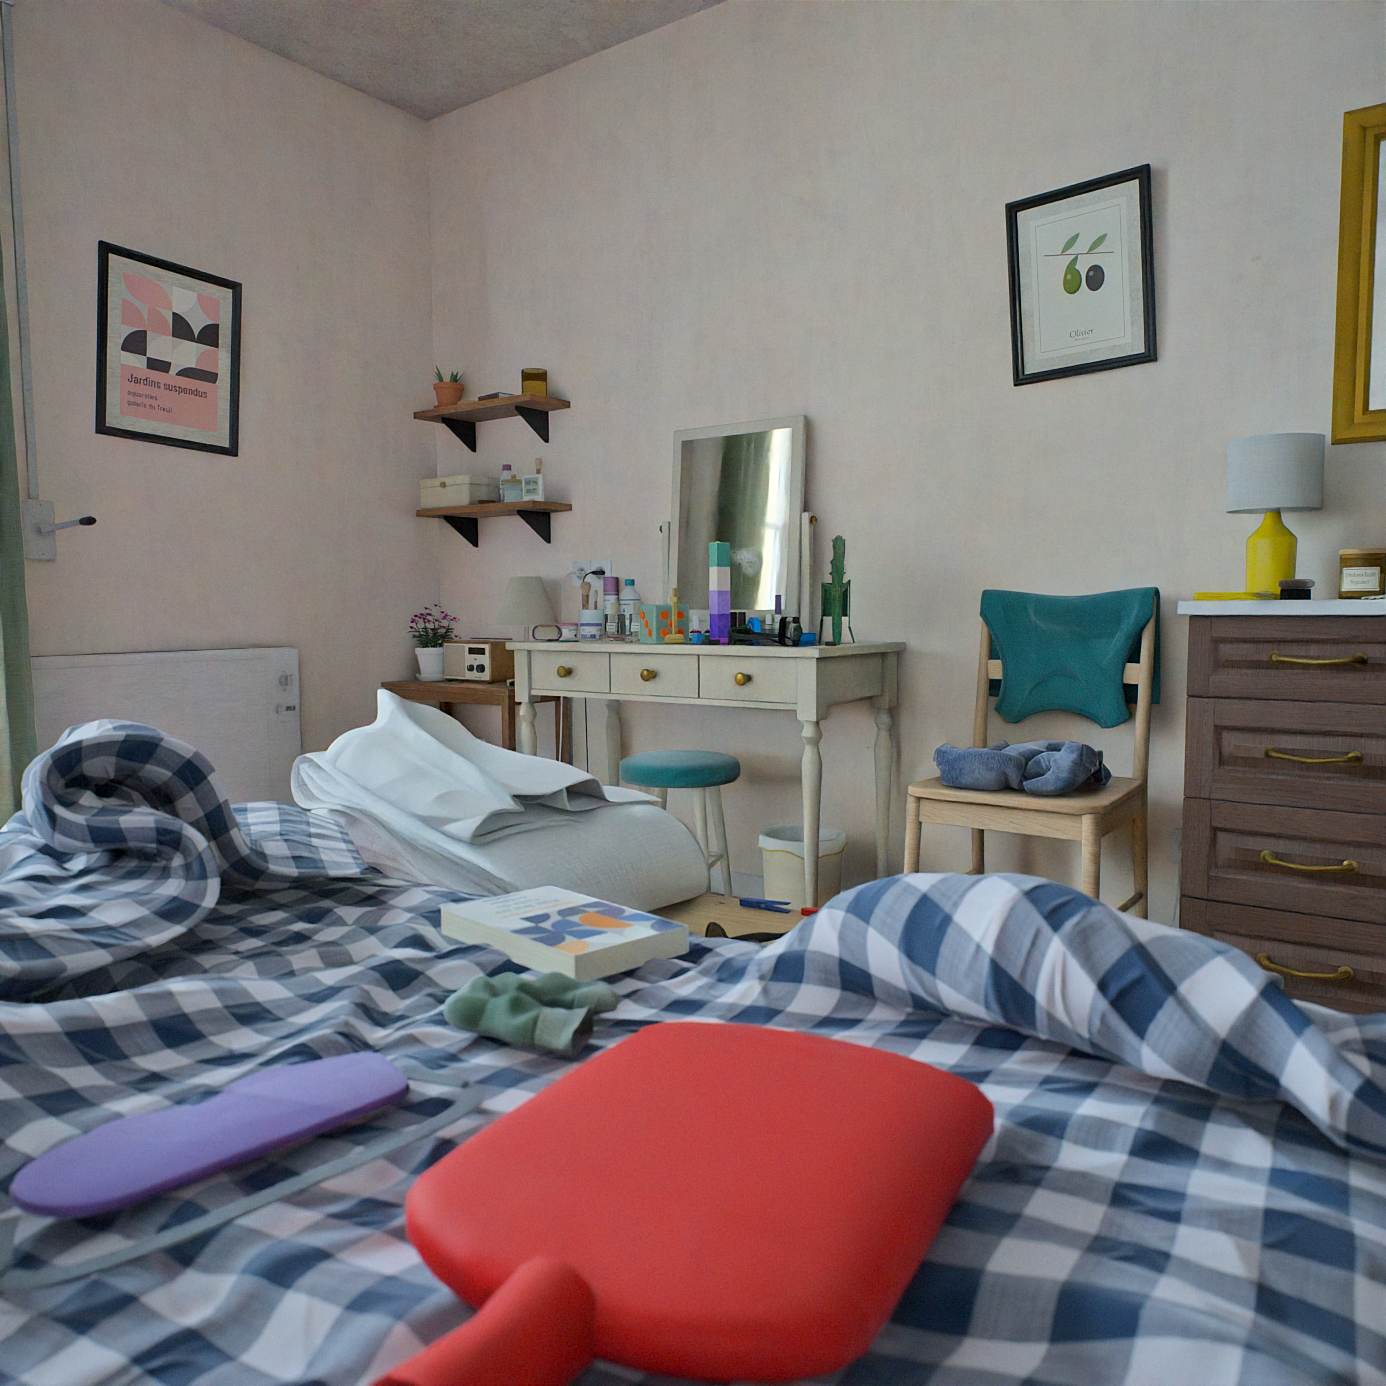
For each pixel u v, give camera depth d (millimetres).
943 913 651
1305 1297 433
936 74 2669
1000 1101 592
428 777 1325
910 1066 547
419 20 3093
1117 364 2451
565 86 3365
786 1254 387
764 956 768
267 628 3337
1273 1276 444
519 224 3520
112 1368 391
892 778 2877
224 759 3145
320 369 3445
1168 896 2487
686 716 3265
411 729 1397
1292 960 1949
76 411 2865
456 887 1300
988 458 2661
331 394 3481
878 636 2871
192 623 3145
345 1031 681
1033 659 2552
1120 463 2481
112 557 2956
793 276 2943
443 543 3844
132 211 2957
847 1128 472
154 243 3009
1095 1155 541
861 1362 396
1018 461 2618
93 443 2903
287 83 3309
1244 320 2312
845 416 2881
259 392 3281
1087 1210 486
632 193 3242
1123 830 2536
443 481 3567
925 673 2800
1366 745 1862
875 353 2818
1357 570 2121
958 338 2684
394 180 3639
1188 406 2388
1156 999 552
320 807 1407
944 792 2277
